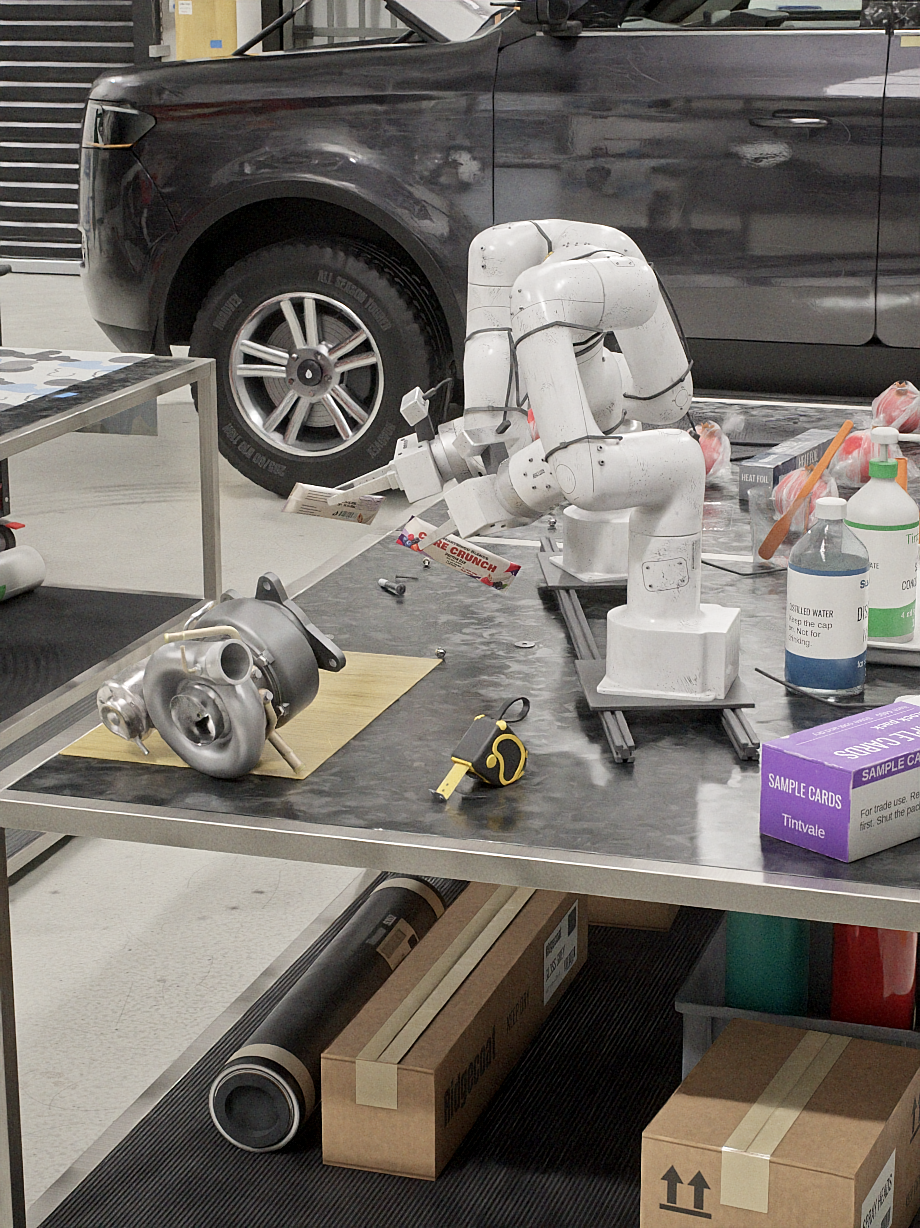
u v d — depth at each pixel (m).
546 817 2.407
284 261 7.314
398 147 7.102
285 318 7.402
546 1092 2.952
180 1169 2.769
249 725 2.450
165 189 7.384
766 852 2.313
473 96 6.996
